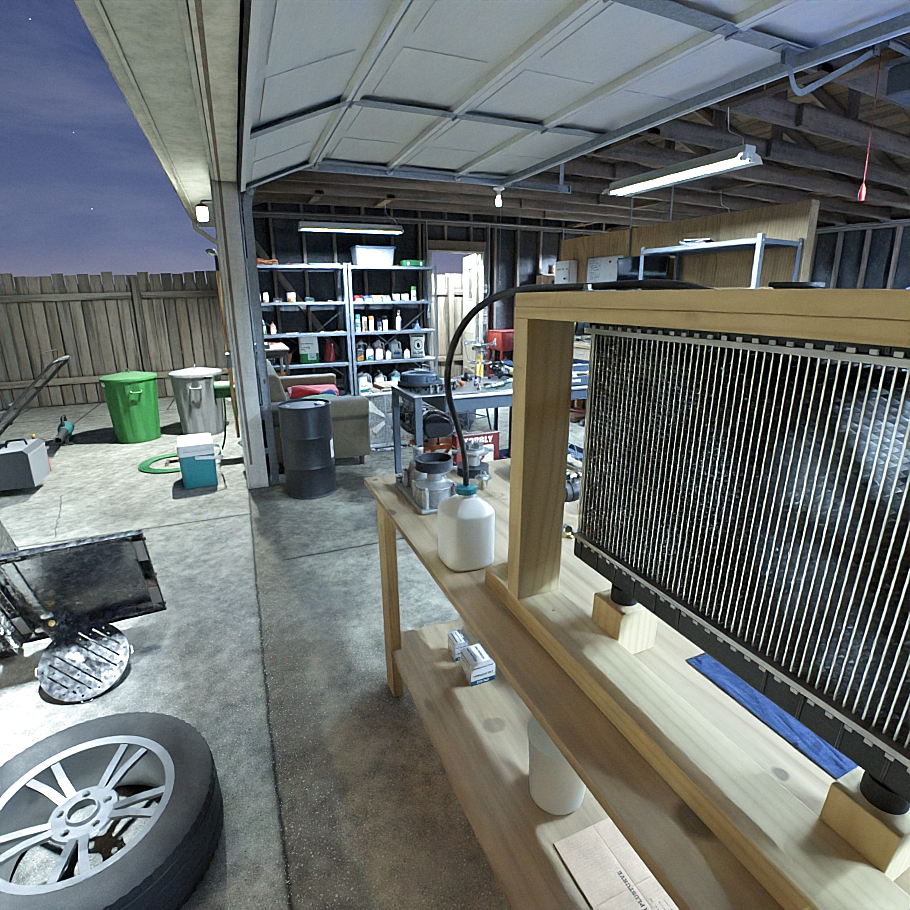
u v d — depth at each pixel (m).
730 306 0.445
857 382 0.452
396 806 1.389
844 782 0.489
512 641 0.855
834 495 0.484
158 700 1.758
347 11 1.470
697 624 0.652
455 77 2.131
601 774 0.605
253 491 3.761
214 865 1.218
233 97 1.878
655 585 0.723
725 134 3.706
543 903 0.974
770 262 3.912
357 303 6.660
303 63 1.738
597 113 2.558
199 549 2.872
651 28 1.701
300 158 3.186
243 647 2.050
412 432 3.910
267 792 1.424
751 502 0.577
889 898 0.420
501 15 1.640
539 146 3.147
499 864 1.051
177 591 2.447
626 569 0.772
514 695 1.534
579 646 0.783
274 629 2.168
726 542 0.610
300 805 1.387
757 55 1.875
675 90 2.259
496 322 8.137
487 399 2.898
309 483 3.580
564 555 1.145
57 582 1.794
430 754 1.559
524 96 2.339
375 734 1.634
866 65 2.296
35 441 3.743
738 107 2.969
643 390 0.714
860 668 0.476
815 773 0.593
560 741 0.657
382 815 1.362
